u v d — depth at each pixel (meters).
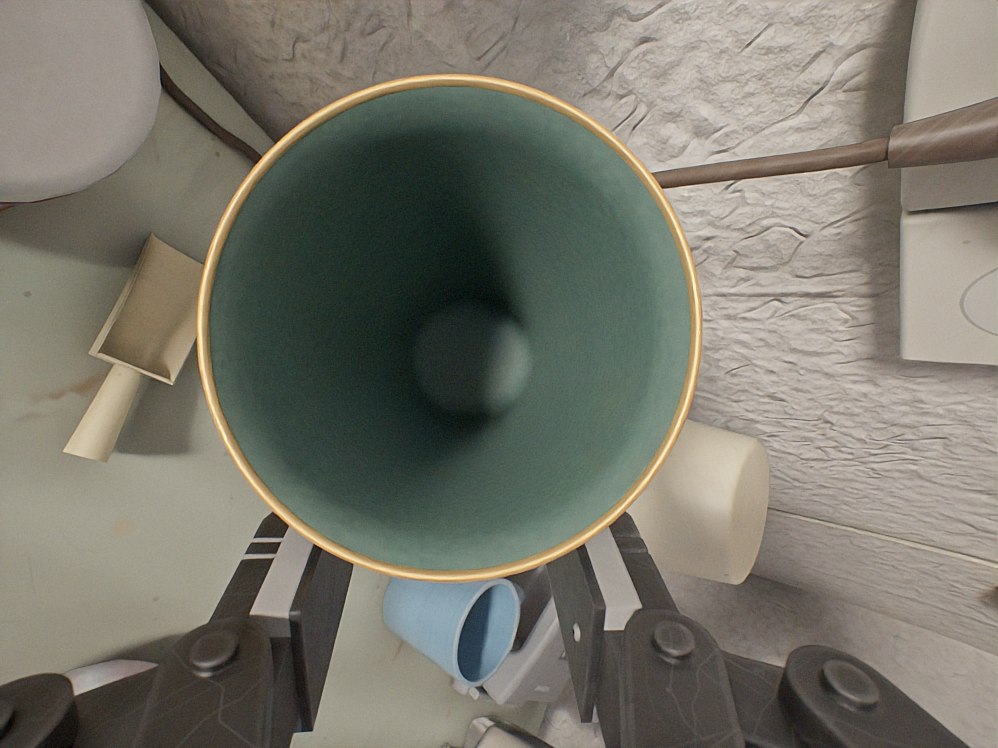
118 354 0.291
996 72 0.145
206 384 0.082
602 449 0.097
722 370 0.377
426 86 0.083
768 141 0.224
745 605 0.763
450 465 0.138
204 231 0.320
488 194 0.116
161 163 0.300
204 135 0.316
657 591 0.086
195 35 0.314
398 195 0.112
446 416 0.208
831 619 0.708
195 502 0.329
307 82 0.308
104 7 0.175
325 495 0.090
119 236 0.288
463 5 0.229
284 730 0.073
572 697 0.807
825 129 0.211
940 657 0.648
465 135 0.093
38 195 0.166
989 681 0.628
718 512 0.238
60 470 0.278
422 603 0.422
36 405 0.269
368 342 0.157
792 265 0.274
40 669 0.283
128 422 0.298
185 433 0.321
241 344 0.089
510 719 0.607
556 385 0.160
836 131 0.210
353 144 0.089
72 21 0.170
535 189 0.106
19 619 0.274
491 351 0.217
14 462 0.265
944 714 0.628
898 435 0.357
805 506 0.511
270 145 0.346
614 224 0.094
